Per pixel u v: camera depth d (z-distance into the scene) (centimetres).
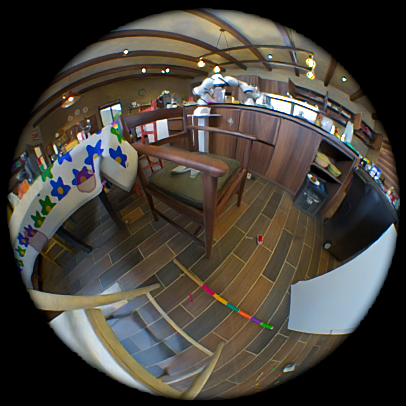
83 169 19.2
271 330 29.6
